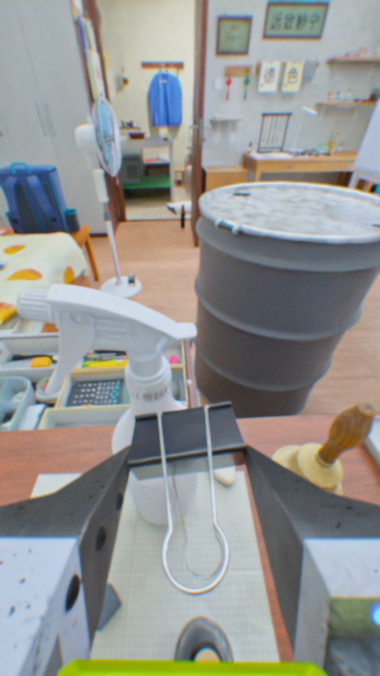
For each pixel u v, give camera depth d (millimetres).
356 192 899
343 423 205
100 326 118
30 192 1518
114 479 90
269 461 101
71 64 1968
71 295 109
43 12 1793
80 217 2719
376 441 331
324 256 609
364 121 2752
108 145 1411
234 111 2640
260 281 698
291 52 2379
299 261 623
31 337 594
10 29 1837
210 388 1159
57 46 1903
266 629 212
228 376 997
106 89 2483
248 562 244
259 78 2463
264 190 1033
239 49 2343
